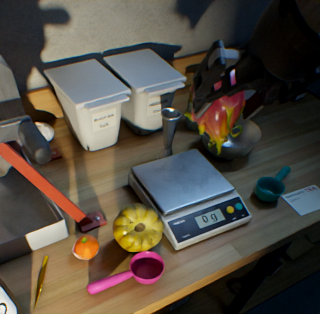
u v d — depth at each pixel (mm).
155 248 589
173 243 579
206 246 596
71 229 608
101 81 673
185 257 579
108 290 533
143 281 517
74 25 701
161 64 730
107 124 702
